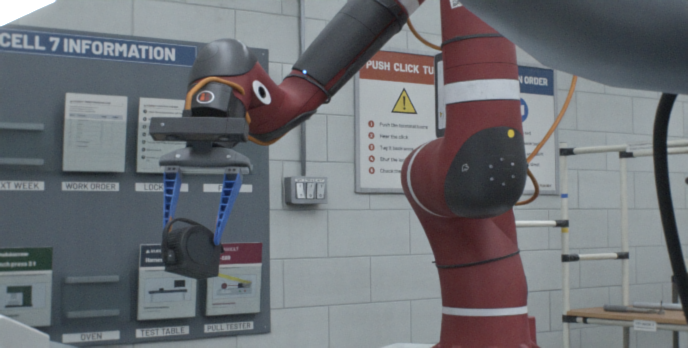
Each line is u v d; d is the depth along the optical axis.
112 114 3.636
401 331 4.409
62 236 3.559
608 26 0.139
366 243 4.322
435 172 1.563
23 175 3.489
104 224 3.650
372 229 4.343
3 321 1.965
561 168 4.288
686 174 5.580
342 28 1.649
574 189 5.063
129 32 3.747
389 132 4.409
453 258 1.713
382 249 4.369
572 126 5.073
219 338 3.907
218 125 1.398
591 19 0.137
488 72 1.501
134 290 3.705
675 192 5.519
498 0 0.133
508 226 1.728
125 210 3.698
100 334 3.623
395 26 1.675
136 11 3.766
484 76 1.500
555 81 5.000
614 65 0.145
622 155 4.501
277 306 4.060
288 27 4.144
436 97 1.868
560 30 0.138
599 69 0.145
